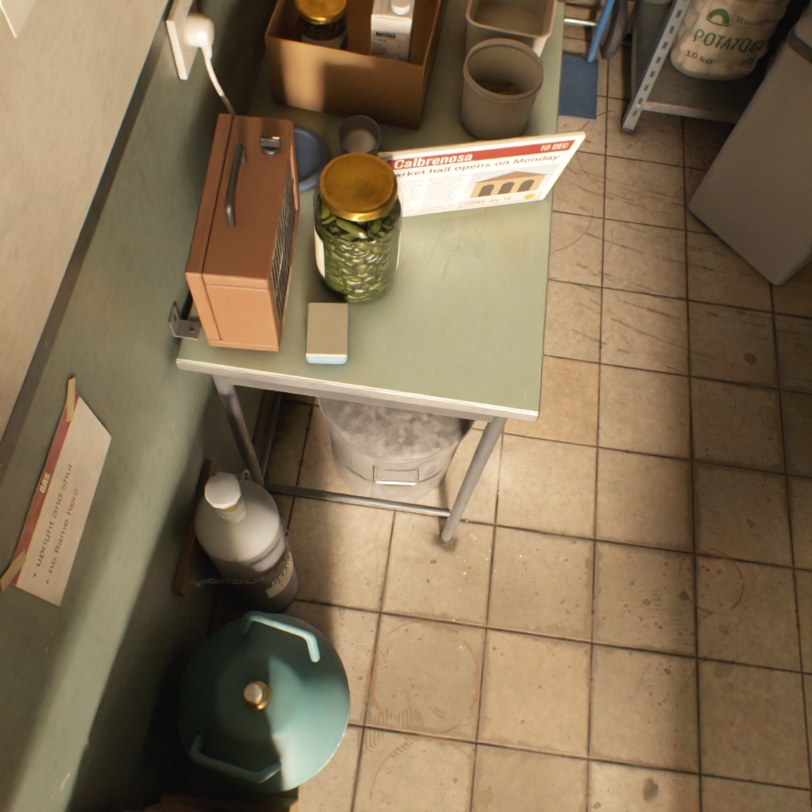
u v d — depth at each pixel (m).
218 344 1.071
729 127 2.488
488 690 1.727
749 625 1.826
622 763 1.683
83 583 0.893
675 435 2.020
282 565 1.455
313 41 1.237
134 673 1.146
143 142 0.879
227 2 1.119
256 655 1.273
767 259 2.186
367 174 0.986
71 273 0.745
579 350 2.107
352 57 1.174
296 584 1.735
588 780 1.664
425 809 1.620
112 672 1.044
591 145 2.416
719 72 2.361
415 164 1.039
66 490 0.804
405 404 1.186
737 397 2.079
